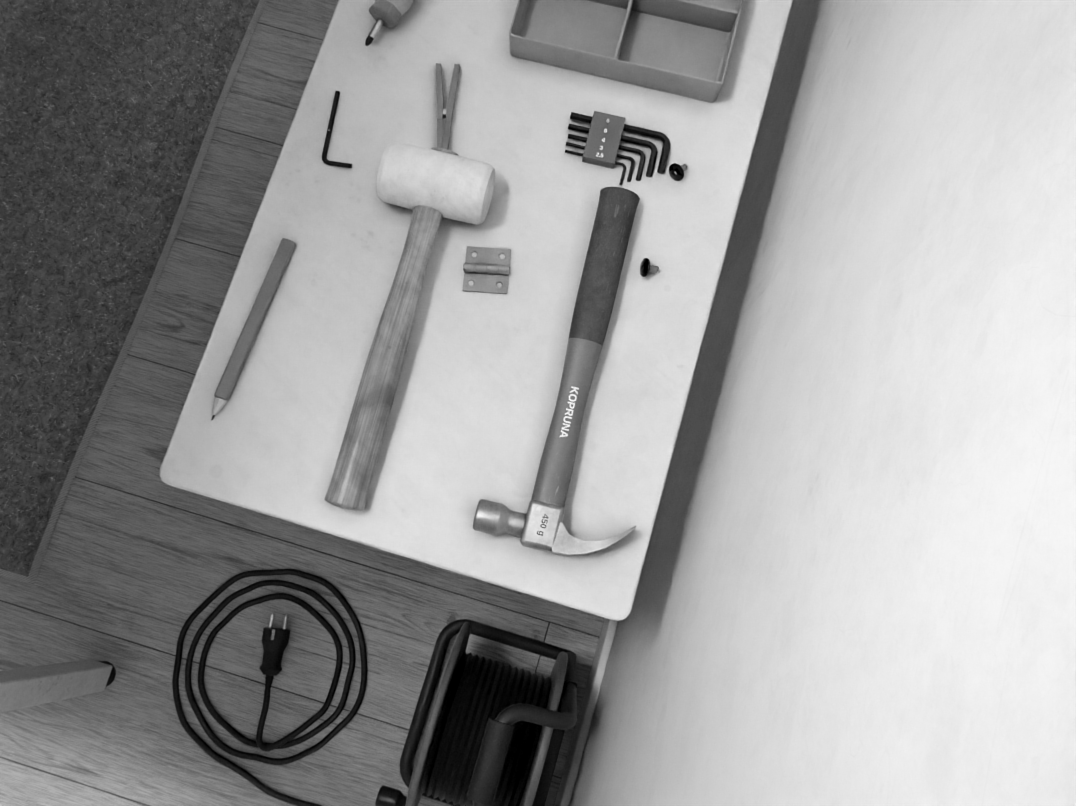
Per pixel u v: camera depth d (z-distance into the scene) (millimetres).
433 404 821
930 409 358
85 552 1348
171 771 1284
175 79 1505
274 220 858
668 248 851
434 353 831
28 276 1434
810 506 485
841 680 369
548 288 844
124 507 1362
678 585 837
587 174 867
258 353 831
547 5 902
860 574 383
